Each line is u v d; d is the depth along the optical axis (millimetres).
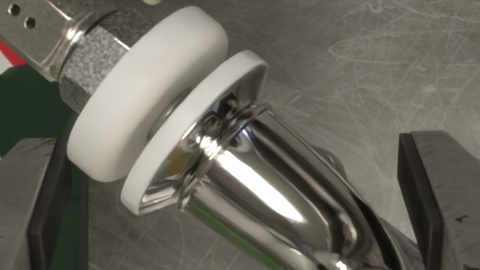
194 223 516
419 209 168
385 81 533
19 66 542
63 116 533
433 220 159
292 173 175
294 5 547
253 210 174
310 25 544
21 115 534
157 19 548
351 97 531
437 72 533
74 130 175
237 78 173
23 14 183
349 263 168
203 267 510
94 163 178
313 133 527
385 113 528
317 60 538
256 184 174
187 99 169
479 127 524
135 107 171
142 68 170
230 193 174
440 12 543
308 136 527
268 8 547
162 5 550
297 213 173
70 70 181
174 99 182
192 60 175
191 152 173
